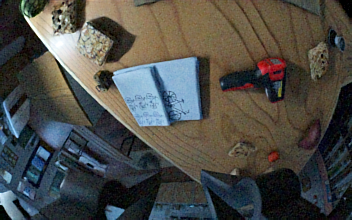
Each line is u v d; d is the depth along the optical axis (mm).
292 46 158
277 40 165
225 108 324
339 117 706
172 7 170
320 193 1247
